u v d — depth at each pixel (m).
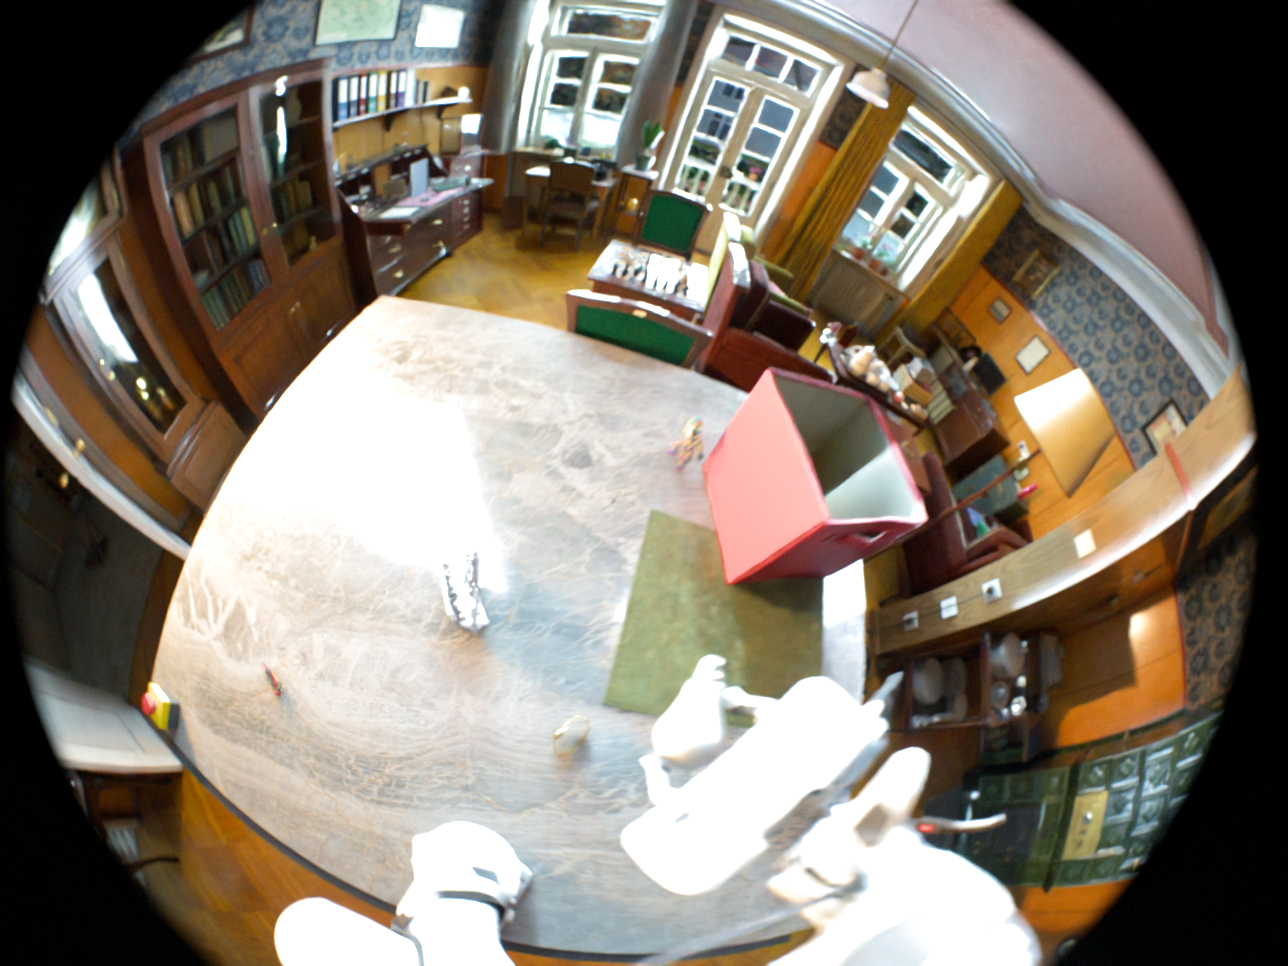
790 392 0.587
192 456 0.846
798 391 0.585
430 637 0.490
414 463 0.618
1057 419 0.573
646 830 0.186
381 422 0.639
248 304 0.890
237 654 0.347
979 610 1.057
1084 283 0.990
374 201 1.354
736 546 0.624
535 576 0.583
